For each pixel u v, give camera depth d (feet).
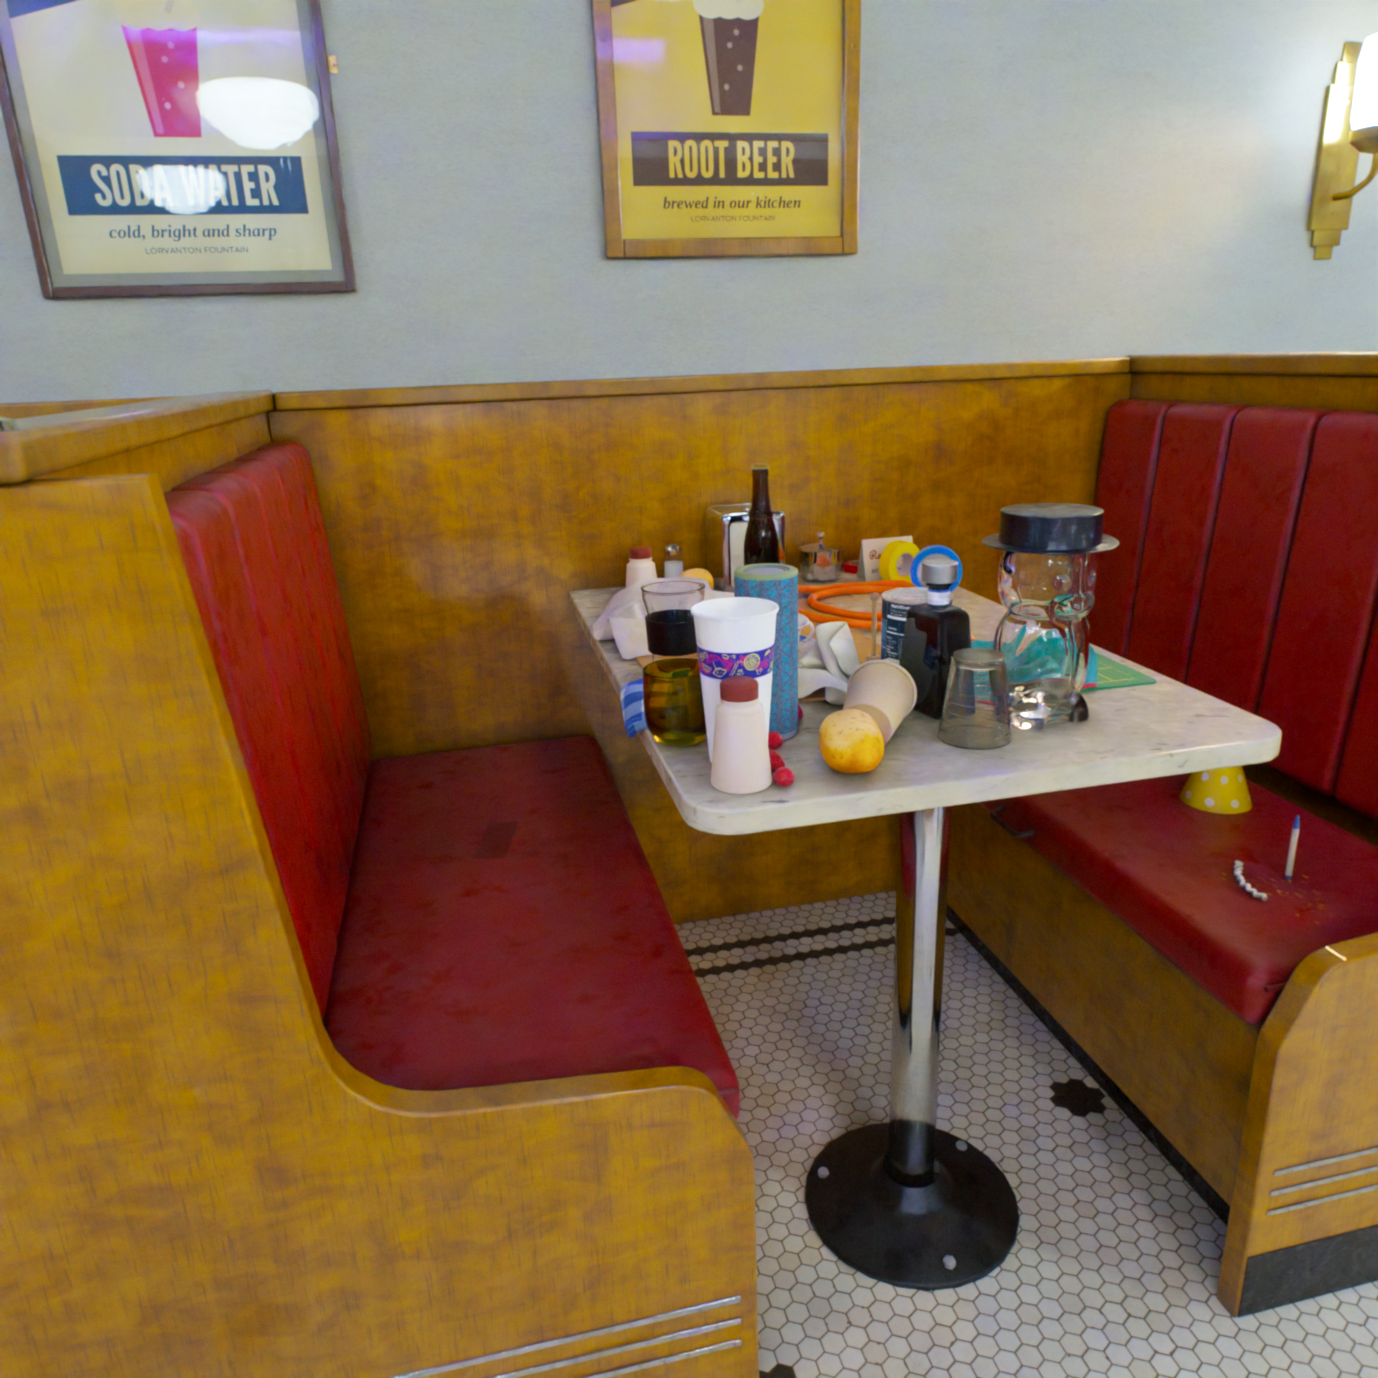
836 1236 4.596
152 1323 3.019
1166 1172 4.930
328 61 5.281
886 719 3.591
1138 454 6.472
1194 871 4.626
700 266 6.003
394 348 5.758
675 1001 3.833
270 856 2.767
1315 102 6.565
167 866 2.628
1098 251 6.529
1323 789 5.201
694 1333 3.513
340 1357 3.212
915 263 6.285
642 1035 3.648
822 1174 4.907
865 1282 4.408
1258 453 5.517
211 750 2.567
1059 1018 5.553
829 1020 6.135
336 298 5.617
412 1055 3.587
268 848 2.763
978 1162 4.969
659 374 6.132
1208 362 6.023
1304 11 6.374
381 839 5.226
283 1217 3.014
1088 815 5.207
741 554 5.994
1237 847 4.828
